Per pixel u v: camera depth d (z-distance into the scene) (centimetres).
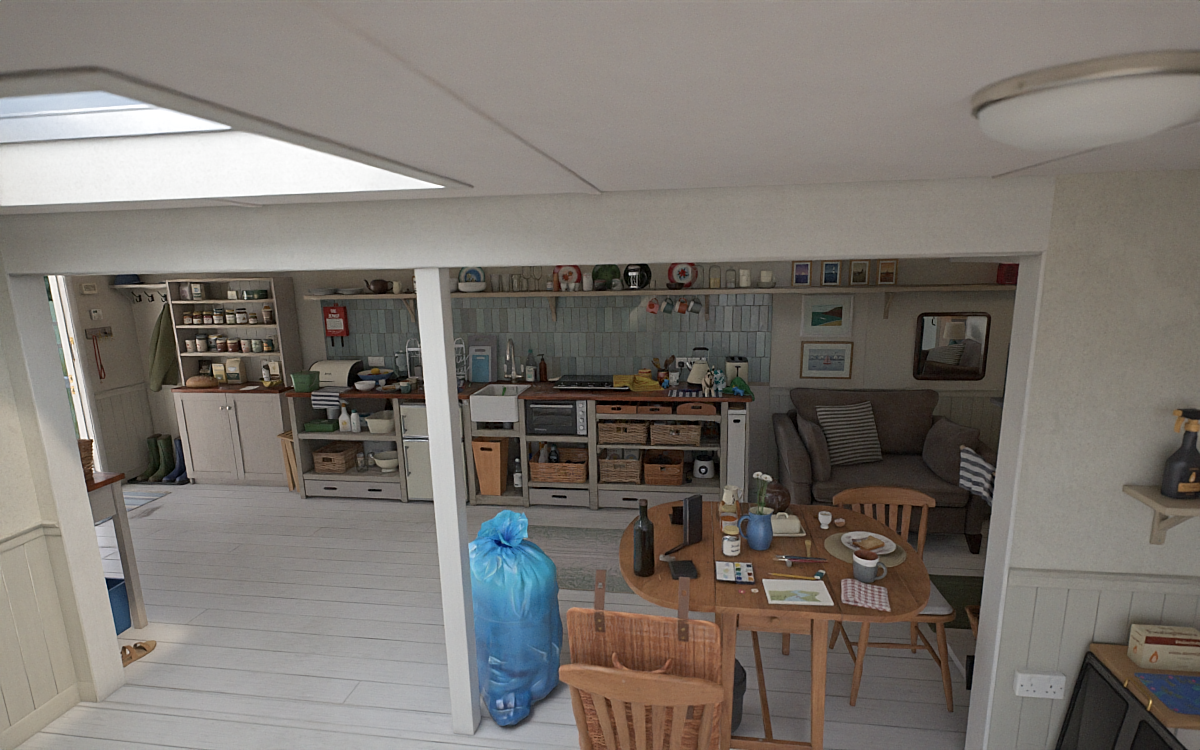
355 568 392.1
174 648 313.5
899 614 199.0
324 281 531.4
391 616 337.8
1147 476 192.1
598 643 172.5
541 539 425.6
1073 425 192.2
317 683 284.8
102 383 537.3
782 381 491.2
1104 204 178.7
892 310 468.1
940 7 55.5
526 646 260.0
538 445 533.2
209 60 65.4
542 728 254.4
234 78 71.8
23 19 53.7
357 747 246.5
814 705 213.9
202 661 302.6
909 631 314.2
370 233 212.3
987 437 476.0
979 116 87.9
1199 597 196.5
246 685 284.5
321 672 292.4
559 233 202.8
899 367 475.8
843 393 453.1
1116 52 69.3
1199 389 184.9
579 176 161.7
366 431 502.3
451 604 239.9
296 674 291.4
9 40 58.5
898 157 141.5
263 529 453.6
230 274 543.1
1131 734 179.7
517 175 157.3
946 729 249.1
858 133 112.4
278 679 288.2
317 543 428.7
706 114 94.9
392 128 99.9
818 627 209.3
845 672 284.4
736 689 240.4
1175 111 74.0
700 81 77.1
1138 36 64.2
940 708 260.7
